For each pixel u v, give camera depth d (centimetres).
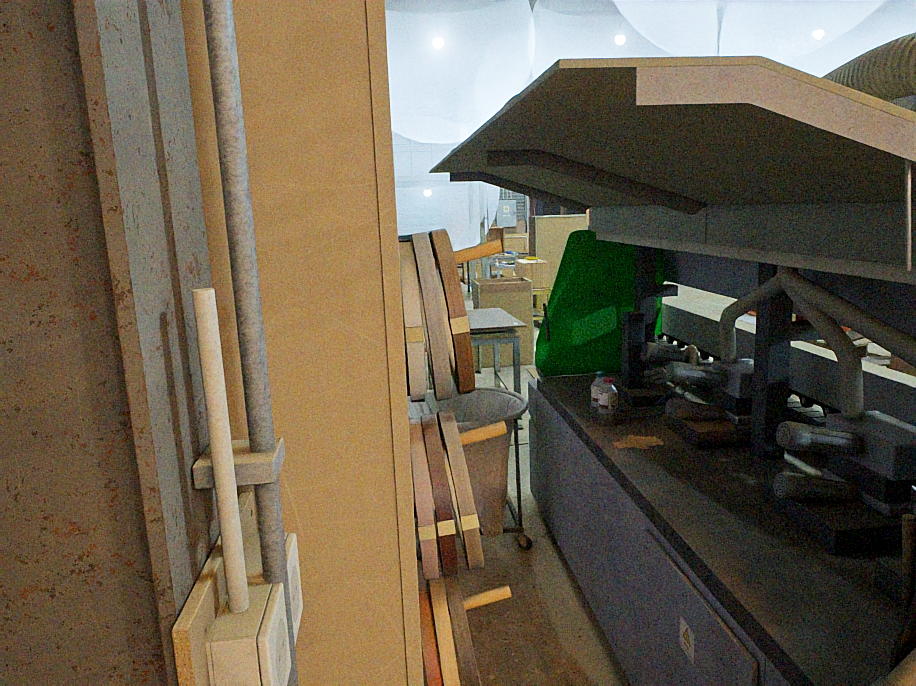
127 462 55.9
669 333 363.3
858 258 153.4
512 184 341.4
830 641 140.6
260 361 55.2
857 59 148.7
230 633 51.8
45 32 49.2
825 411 236.8
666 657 198.1
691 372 255.3
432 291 80.3
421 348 81.4
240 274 53.5
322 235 68.5
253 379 55.1
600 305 359.5
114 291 44.0
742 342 288.1
